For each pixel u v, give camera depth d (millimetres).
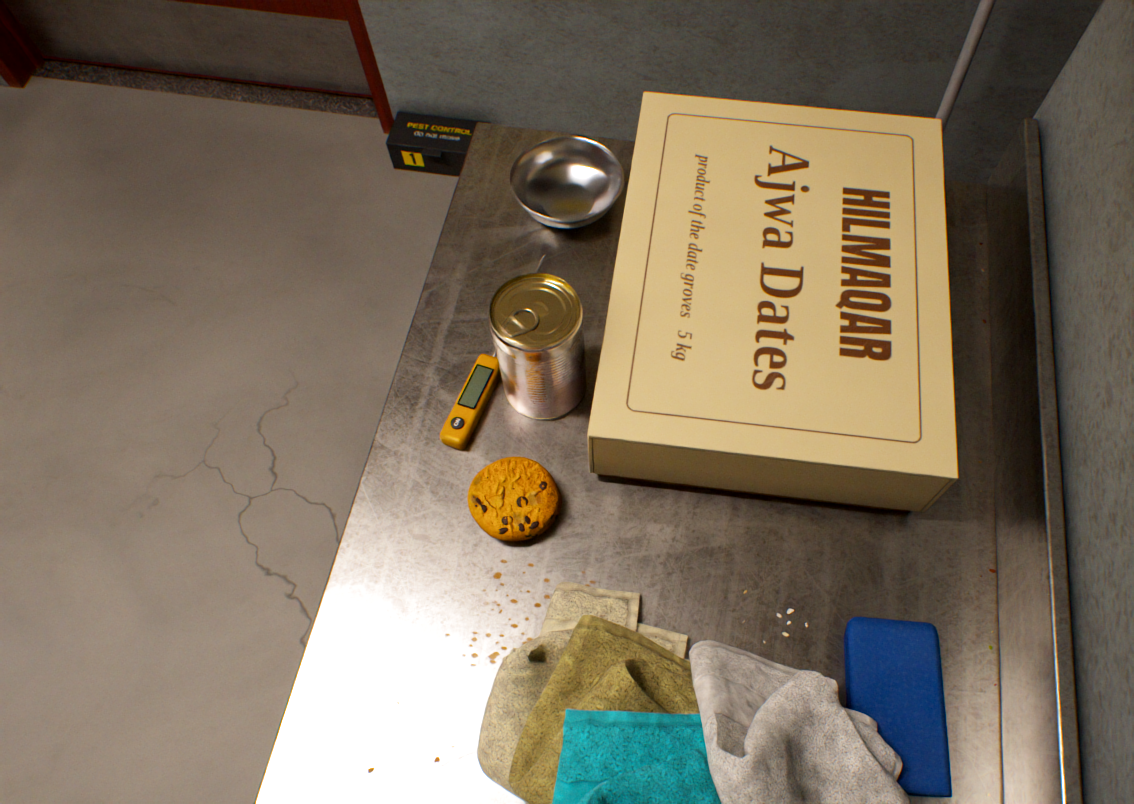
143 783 1379
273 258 1841
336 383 1705
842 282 642
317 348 1741
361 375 1714
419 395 696
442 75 1813
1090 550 532
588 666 551
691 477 630
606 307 734
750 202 677
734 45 1629
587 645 555
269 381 1707
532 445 676
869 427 589
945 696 592
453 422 664
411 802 562
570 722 502
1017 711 561
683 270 647
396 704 589
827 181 686
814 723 533
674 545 640
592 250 761
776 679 580
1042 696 530
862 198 679
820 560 635
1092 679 507
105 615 1499
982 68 1587
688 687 552
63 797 1369
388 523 647
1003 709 583
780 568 632
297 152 1975
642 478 643
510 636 610
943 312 631
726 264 650
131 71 2090
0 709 1429
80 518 1578
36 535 1564
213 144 1985
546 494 627
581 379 665
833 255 654
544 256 747
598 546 639
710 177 688
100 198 1914
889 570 632
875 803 525
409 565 633
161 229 1875
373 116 2025
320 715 586
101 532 1566
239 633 1485
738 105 723
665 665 566
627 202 676
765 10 1551
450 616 616
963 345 718
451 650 605
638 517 650
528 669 536
